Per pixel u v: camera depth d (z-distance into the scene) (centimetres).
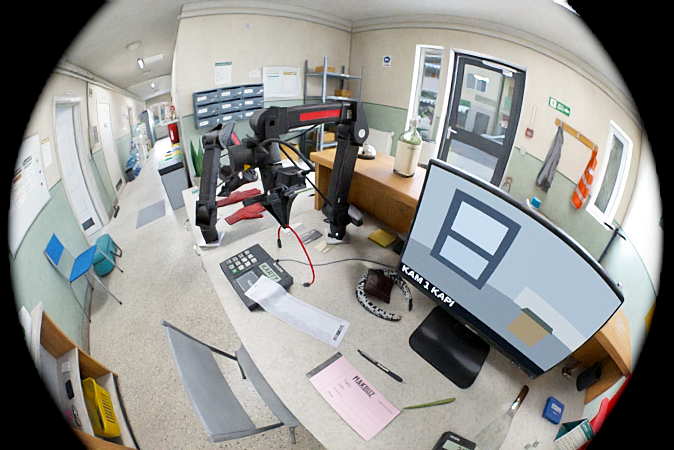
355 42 238.6
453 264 36.1
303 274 60.8
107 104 162.4
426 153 150.0
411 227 41.6
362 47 236.5
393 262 67.0
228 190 85.3
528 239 22.6
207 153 58.1
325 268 63.4
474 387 32.7
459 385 33.2
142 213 210.0
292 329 46.5
